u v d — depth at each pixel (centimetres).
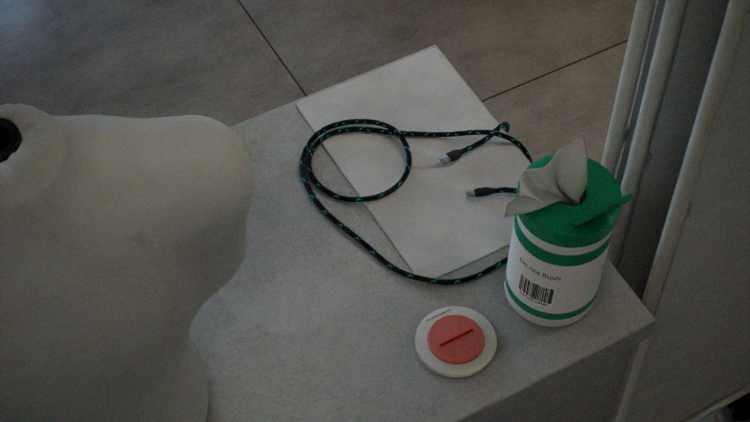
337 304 169.0
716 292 197.7
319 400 160.9
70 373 125.5
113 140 121.8
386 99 188.8
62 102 307.9
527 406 169.1
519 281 163.6
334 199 178.8
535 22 325.4
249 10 326.2
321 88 311.6
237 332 166.3
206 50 318.1
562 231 152.6
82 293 120.6
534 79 314.6
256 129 185.7
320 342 165.7
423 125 186.1
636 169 177.3
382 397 161.3
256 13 325.6
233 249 135.6
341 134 184.9
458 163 182.3
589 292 163.7
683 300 193.5
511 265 164.3
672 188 186.6
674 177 184.6
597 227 153.0
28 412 127.8
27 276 116.8
